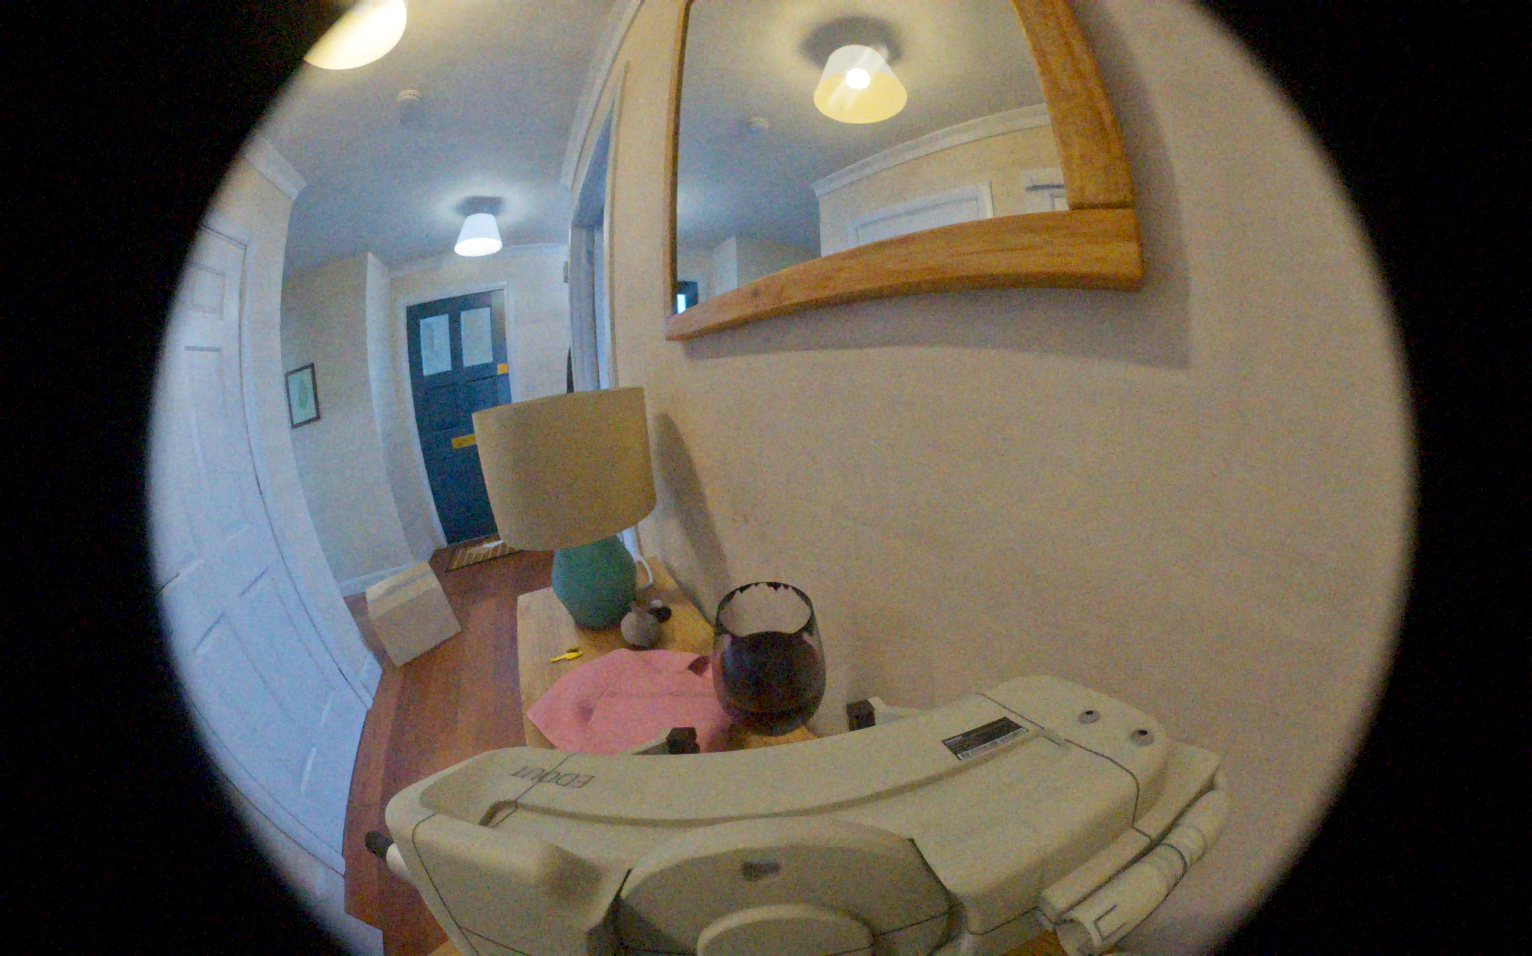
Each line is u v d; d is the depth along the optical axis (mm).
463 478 2296
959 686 193
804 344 247
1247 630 57
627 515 427
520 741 895
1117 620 112
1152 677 94
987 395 152
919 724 89
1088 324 104
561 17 336
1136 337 89
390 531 1605
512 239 1878
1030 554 148
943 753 69
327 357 1040
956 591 187
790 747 91
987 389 151
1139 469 99
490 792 53
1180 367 77
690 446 462
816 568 293
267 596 335
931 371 174
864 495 233
